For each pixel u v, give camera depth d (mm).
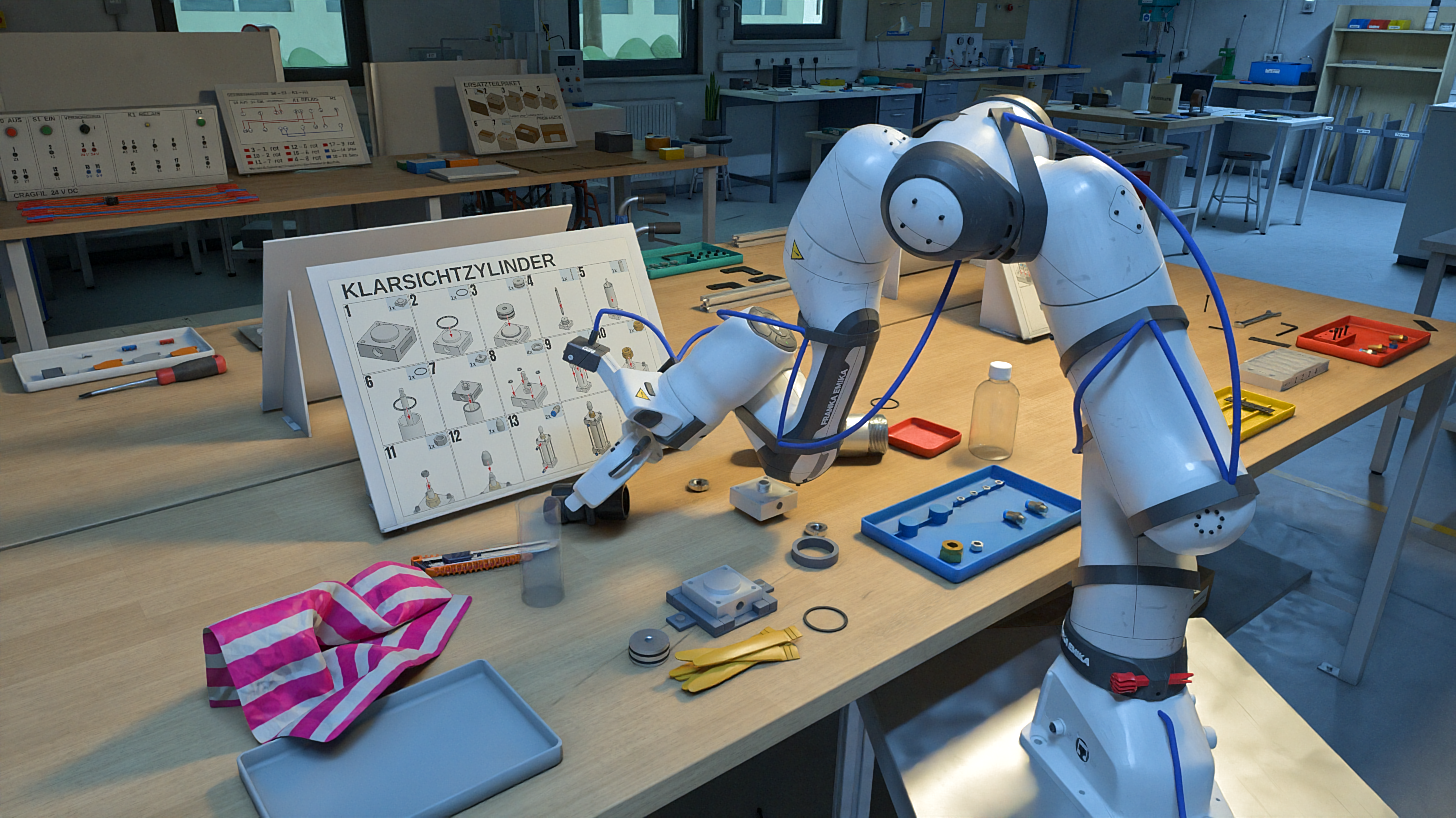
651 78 7595
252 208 3032
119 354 1756
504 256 1325
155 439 1434
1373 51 8464
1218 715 1131
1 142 2944
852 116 8416
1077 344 891
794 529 1221
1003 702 1146
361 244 1392
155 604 1049
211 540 1173
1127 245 850
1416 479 2143
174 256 5932
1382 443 3373
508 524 1221
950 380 1713
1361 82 8582
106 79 3363
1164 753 966
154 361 1686
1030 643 1252
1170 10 9503
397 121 4116
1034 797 1009
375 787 809
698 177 7855
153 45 3416
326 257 1375
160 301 5071
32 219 2763
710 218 4189
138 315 4847
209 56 3529
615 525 1223
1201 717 1127
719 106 8031
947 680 1181
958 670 1199
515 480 1281
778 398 1161
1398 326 1979
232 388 1623
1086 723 1008
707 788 1701
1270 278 5883
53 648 976
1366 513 3149
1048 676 1061
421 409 1229
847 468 1383
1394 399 1736
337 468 1357
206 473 1336
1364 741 2166
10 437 1432
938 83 8537
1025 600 1123
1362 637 2303
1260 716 1130
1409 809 1983
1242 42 9299
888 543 1177
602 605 1061
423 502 1211
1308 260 6323
